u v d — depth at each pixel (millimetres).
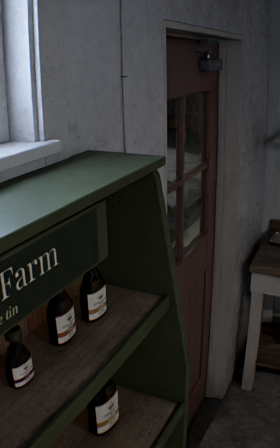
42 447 550
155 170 866
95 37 909
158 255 901
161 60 1214
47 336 786
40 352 739
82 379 672
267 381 2700
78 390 647
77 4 836
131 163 802
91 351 743
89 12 876
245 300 2733
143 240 906
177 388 977
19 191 647
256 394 2590
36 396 632
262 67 2431
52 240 569
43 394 637
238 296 2517
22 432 559
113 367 717
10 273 502
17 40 737
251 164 2400
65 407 603
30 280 536
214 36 1697
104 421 882
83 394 636
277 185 2765
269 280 2368
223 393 2562
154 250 901
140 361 1001
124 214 909
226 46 2005
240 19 1921
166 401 994
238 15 1886
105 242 695
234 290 2396
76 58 859
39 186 670
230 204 2213
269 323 2966
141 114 1142
